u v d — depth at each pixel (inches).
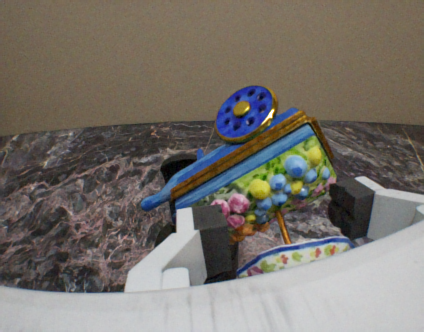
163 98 16.68
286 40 13.67
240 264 8.60
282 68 14.76
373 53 13.18
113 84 16.26
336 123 16.15
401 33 11.87
